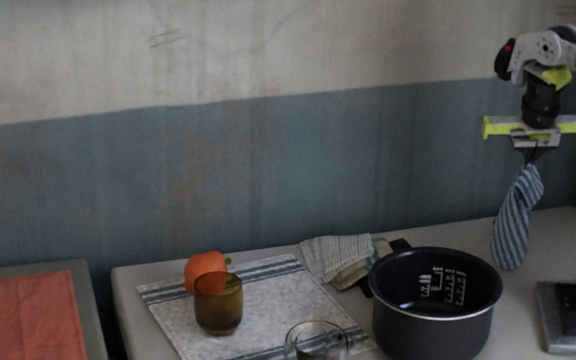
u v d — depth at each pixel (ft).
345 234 6.464
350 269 5.641
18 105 5.463
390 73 6.049
